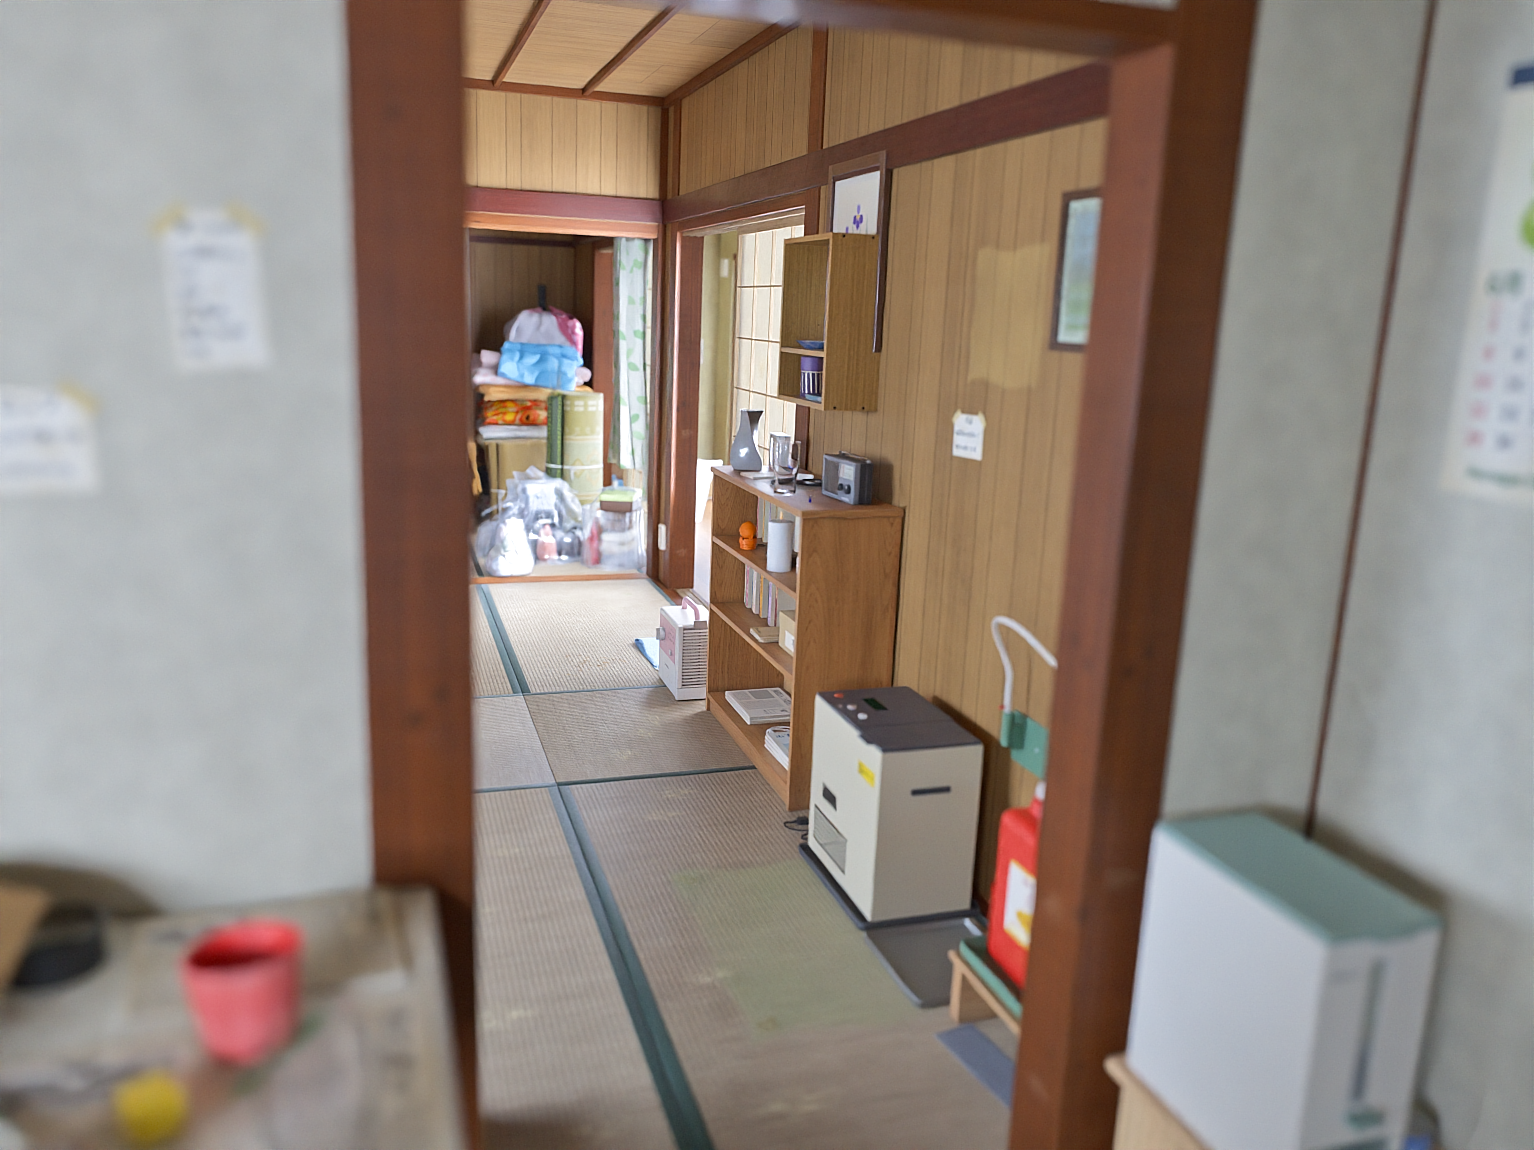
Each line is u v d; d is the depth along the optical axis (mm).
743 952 2620
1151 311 1575
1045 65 2545
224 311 1232
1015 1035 2357
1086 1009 1804
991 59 2763
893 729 2778
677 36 4395
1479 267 1555
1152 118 1546
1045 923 1854
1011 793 2771
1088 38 1494
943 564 3071
